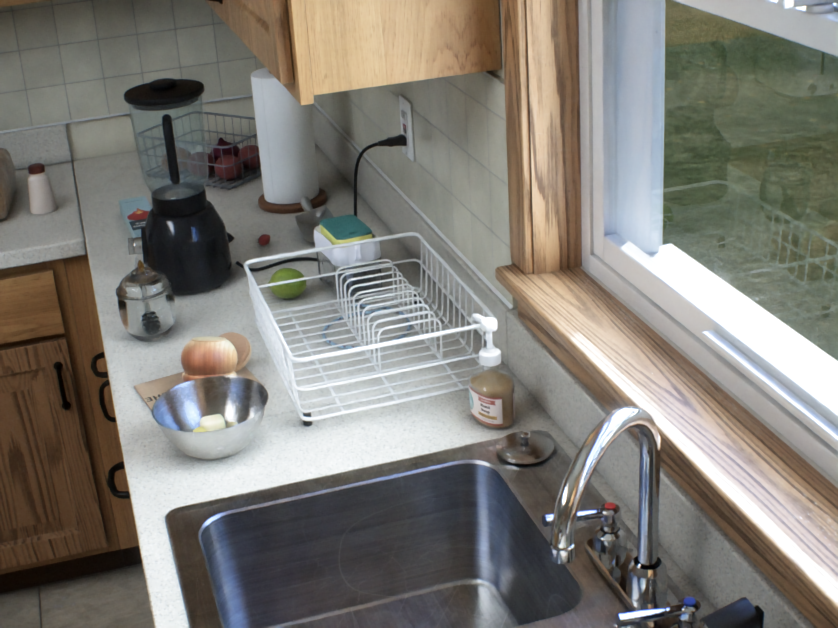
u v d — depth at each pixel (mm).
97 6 3080
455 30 1775
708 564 1393
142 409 1926
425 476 1716
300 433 1828
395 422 1841
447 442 1779
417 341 2089
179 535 1596
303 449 1786
